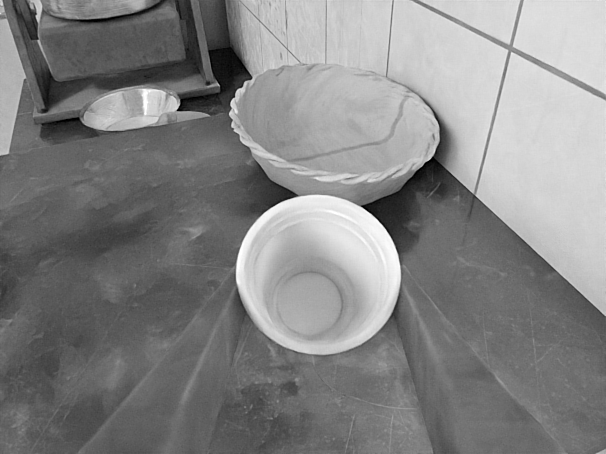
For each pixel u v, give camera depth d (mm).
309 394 326
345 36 695
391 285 151
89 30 1034
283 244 179
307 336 194
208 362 111
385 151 553
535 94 386
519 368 339
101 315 382
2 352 357
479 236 447
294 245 185
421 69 532
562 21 345
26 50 1054
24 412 319
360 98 601
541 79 377
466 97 470
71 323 377
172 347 113
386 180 433
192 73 1256
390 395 324
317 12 772
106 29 1045
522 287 397
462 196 494
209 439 111
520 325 368
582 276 385
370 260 169
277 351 353
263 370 341
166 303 391
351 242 174
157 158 562
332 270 200
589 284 380
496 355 347
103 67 1089
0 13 1043
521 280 403
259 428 308
